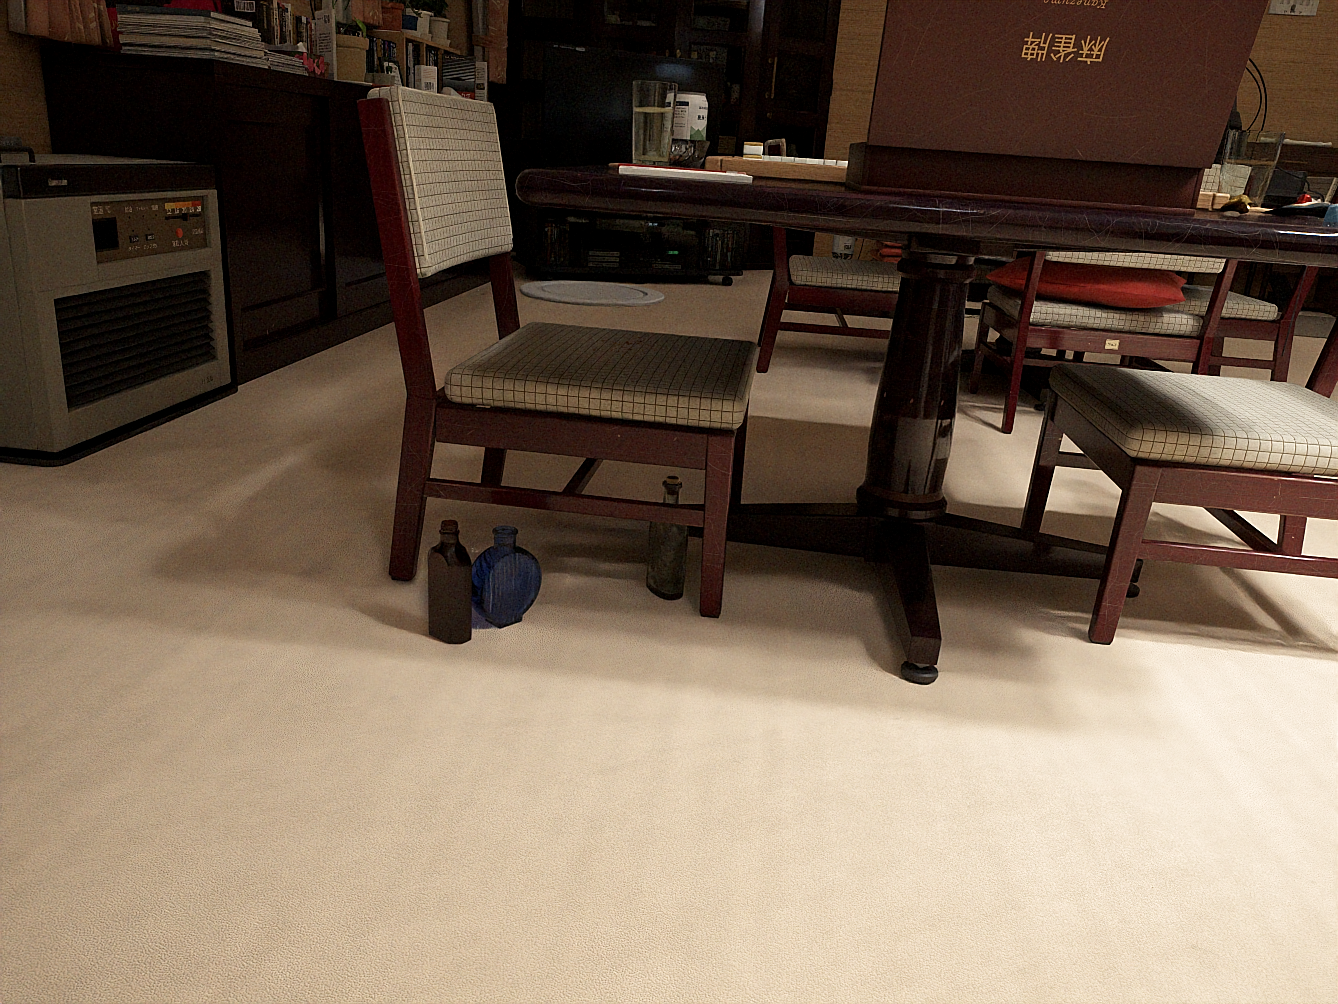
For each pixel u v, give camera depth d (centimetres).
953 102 96.4
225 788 96.3
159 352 209.2
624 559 156.4
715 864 90.7
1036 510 178.0
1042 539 155.3
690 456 131.7
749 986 77.6
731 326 376.5
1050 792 104.9
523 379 132.7
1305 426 133.7
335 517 165.0
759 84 532.8
